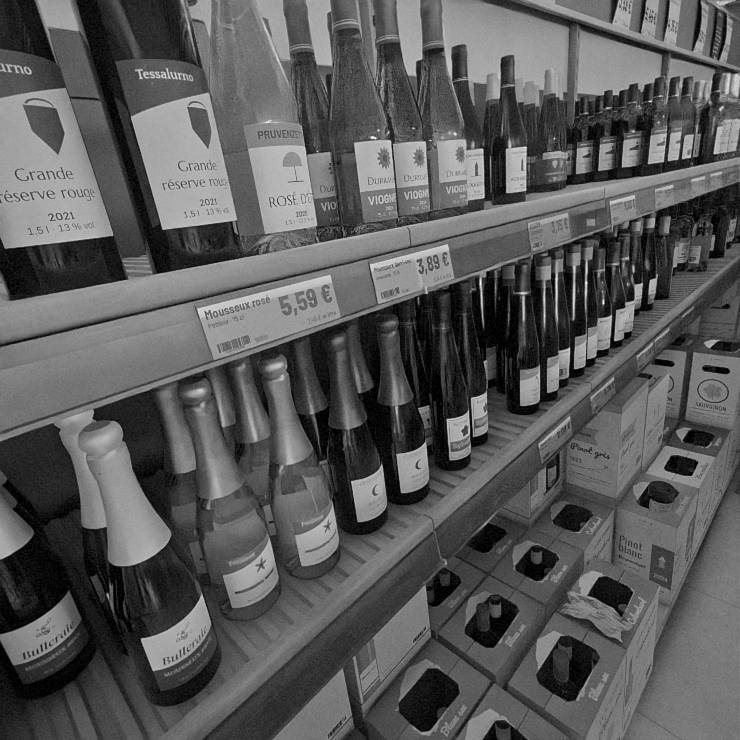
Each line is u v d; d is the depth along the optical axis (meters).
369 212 0.589
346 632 0.618
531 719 0.982
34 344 0.323
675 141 1.662
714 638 1.610
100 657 0.589
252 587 0.593
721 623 1.658
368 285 0.531
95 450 0.432
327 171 0.632
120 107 0.399
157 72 0.392
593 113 1.898
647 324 1.525
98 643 0.612
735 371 1.826
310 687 0.581
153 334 0.374
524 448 0.924
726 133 1.777
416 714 1.176
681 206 2.095
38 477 0.888
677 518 1.471
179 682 0.508
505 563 1.378
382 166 0.578
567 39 1.989
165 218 0.427
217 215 0.445
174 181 0.418
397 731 0.991
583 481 1.608
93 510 0.526
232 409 0.747
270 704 0.542
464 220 0.648
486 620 1.154
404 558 0.694
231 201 0.468
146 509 0.475
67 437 0.502
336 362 0.658
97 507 0.526
